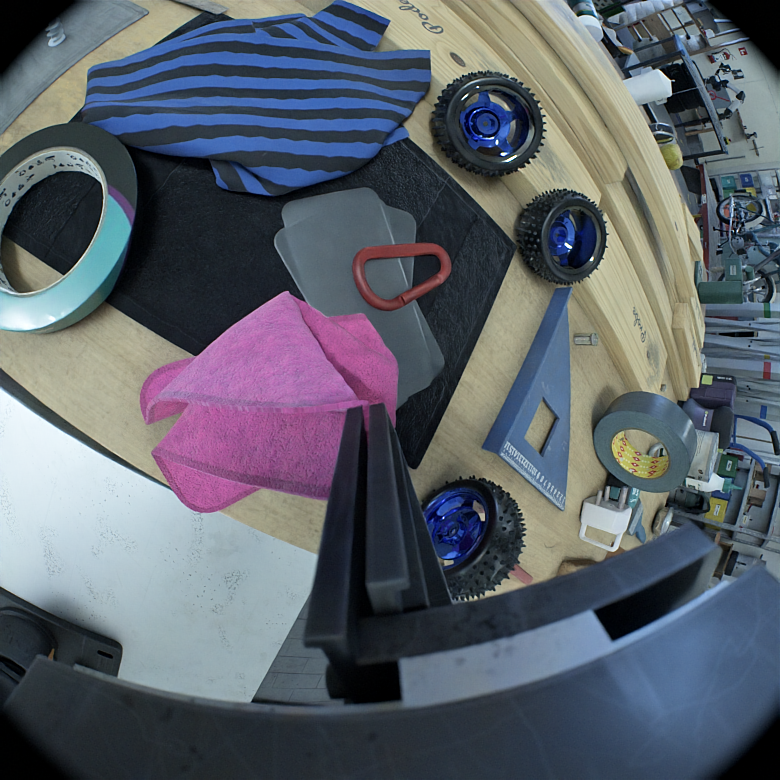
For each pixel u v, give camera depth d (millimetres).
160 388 166
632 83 452
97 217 132
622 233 386
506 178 272
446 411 270
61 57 83
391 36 178
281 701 1064
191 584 234
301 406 114
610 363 408
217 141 139
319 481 110
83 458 187
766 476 990
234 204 172
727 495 2256
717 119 1650
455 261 254
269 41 147
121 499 204
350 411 104
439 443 270
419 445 255
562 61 249
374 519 50
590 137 292
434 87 213
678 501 2660
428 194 236
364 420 105
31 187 103
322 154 176
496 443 284
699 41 1525
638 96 466
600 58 253
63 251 124
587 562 425
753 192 2946
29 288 119
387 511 52
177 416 175
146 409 147
